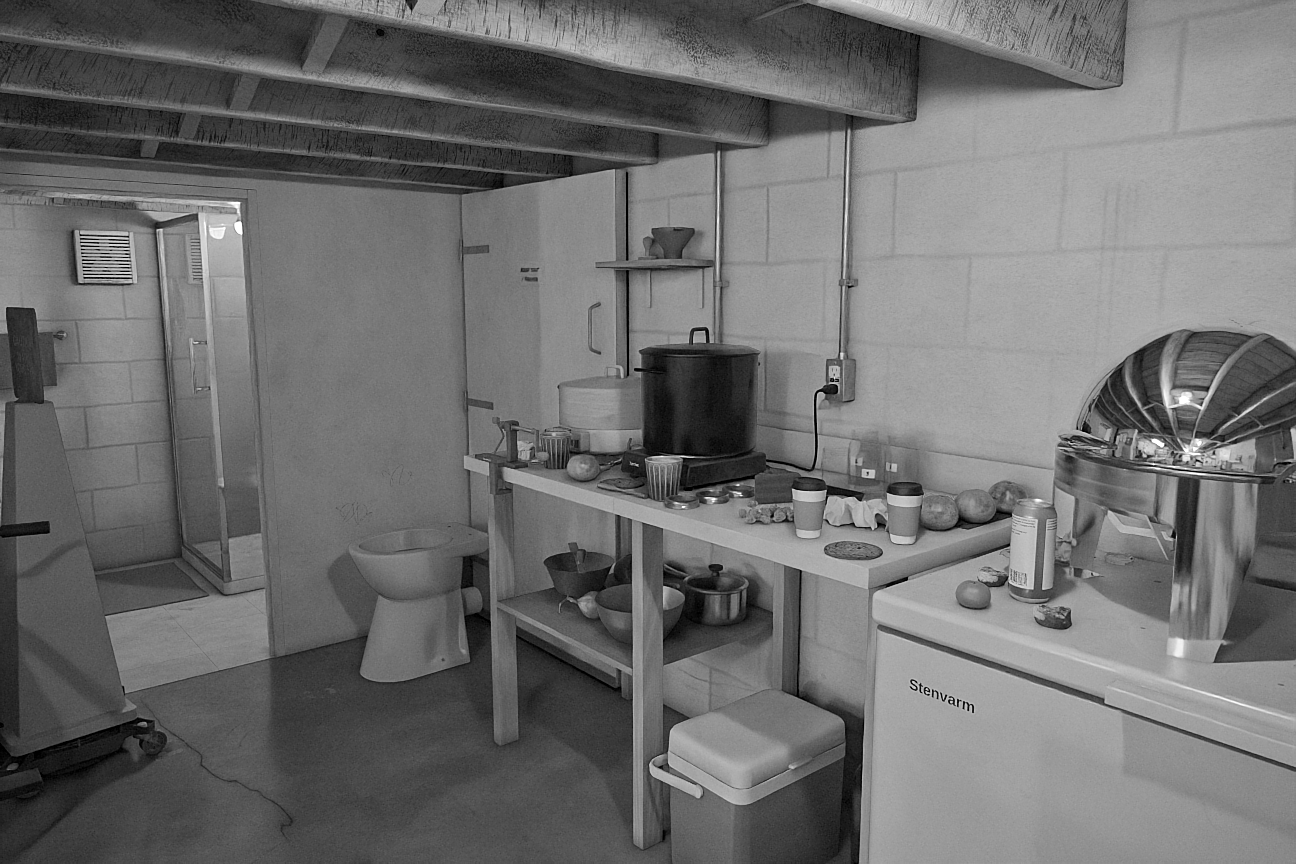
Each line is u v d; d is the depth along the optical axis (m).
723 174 2.573
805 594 2.485
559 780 2.541
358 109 2.187
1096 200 1.796
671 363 2.128
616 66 1.567
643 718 2.172
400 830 2.305
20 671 2.463
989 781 1.376
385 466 3.590
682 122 2.238
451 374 3.726
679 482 2.043
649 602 2.142
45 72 1.790
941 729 1.433
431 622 3.243
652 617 2.154
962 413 2.066
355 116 2.184
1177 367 1.256
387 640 3.193
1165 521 1.274
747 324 2.557
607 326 2.949
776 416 2.505
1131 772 1.211
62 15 1.426
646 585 2.130
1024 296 1.928
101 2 1.456
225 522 4.044
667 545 2.920
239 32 1.586
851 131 2.198
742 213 2.531
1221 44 1.607
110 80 1.860
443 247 3.641
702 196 2.647
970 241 2.011
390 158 2.718
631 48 1.563
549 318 3.203
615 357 2.941
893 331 2.187
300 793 2.477
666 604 2.469
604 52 1.529
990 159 1.957
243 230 3.193
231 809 2.400
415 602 3.200
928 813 1.467
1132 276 1.758
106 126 2.253
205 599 4.038
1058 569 1.623
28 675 2.476
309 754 2.686
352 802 2.433
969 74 1.976
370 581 3.173
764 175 2.456
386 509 3.613
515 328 3.383
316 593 3.471
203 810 2.396
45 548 2.505
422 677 3.223
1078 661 1.249
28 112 2.151
